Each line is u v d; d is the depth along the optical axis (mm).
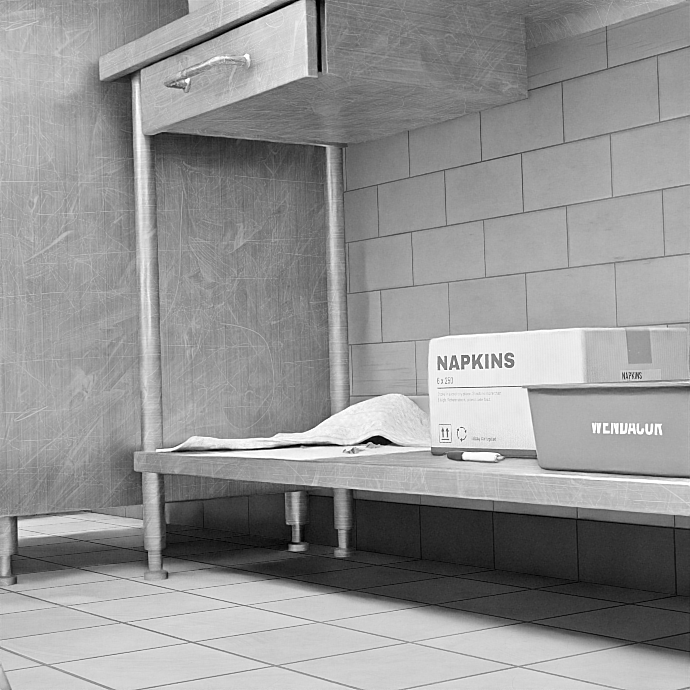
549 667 1554
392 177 2567
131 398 2442
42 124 2365
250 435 2583
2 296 2310
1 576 2342
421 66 2011
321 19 1922
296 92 2057
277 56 1952
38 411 2340
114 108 2446
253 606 2040
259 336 2604
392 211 2568
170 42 2177
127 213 2452
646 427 1450
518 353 1840
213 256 2552
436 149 2461
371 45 1959
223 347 2557
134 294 2454
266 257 2620
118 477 2421
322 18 1920
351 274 2676
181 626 1890
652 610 1901
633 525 2084
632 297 2084
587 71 2156
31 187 2348
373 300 2619
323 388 2685
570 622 1830
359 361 2657
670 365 1861
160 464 2291
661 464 1438
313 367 2673
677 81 2009
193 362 2518
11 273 2321
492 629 1797
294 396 2644
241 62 2009
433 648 1683
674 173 2015
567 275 2196
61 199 2380
